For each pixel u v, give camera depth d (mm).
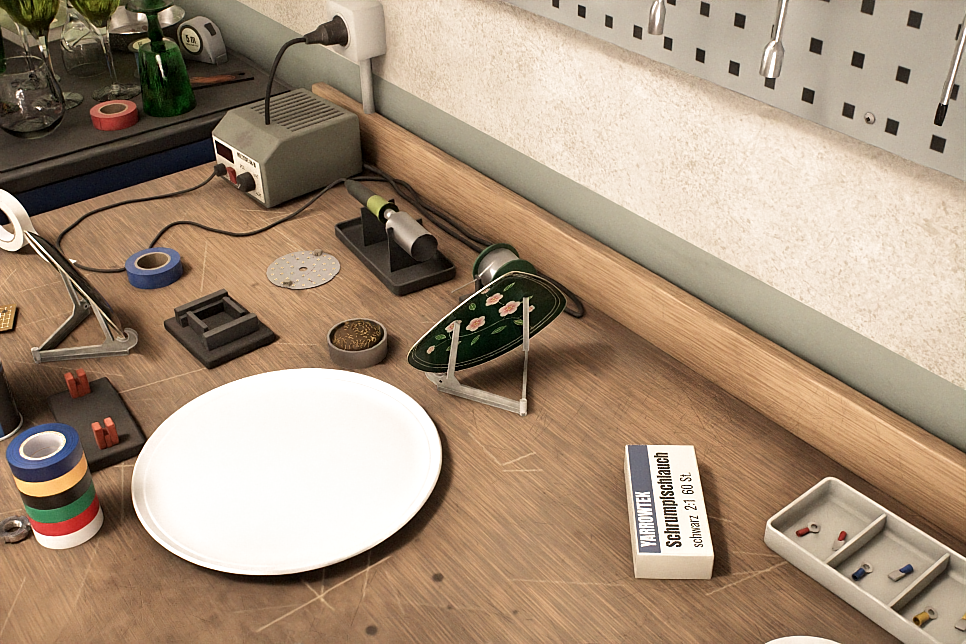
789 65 834
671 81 980
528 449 973
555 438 985
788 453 962
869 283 880
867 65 777
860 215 863
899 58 754
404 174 1401
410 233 1173
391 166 1422
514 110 1195
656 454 921
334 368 1080
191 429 988
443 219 1330
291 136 1330
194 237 1308
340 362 1079
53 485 843
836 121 817
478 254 1262
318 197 1351
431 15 1261
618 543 875
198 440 973
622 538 879
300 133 1338
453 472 949
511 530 889
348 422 989
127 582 850
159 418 1020
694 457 917
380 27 1352
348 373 1044
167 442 971
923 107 753
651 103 1012
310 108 1399
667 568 835
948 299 824
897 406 903
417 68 1329
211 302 1141
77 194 1419
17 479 843
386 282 1196
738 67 876
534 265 1229
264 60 1691
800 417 965
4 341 1131
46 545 880
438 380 1040
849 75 792
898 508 902
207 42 1631
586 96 1086
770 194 933
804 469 944
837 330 927
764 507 906
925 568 841
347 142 1391
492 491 928
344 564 861
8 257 1276
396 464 942
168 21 1781
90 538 890
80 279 1037
